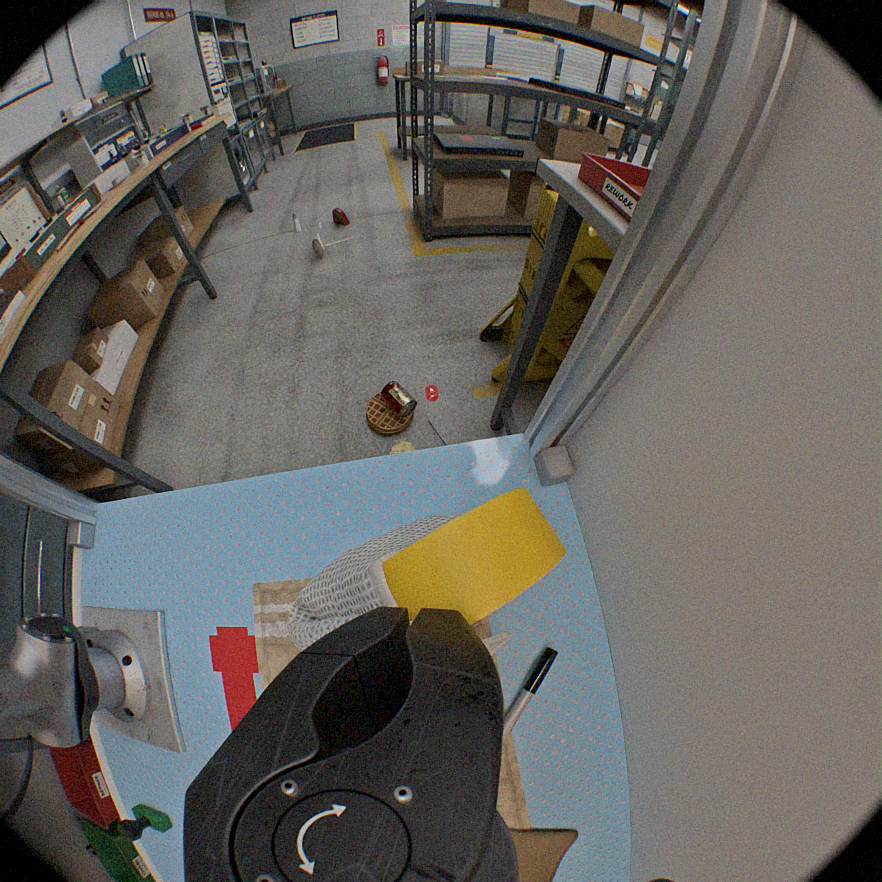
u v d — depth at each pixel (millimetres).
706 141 58
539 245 880
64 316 895
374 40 2132
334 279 1564
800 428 80
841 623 52
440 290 1524
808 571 75
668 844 99
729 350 111
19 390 381
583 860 145
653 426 178
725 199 76
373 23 1855
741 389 109
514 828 171
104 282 1032
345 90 2829
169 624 242
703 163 66
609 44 591
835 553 62
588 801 182
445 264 1618
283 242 1752
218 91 1124
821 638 60
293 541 285
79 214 499
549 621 261
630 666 213
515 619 262
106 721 172
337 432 1199
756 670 93
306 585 243
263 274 1610
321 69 2408
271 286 1558
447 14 670
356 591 177
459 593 147
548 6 483
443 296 1505
